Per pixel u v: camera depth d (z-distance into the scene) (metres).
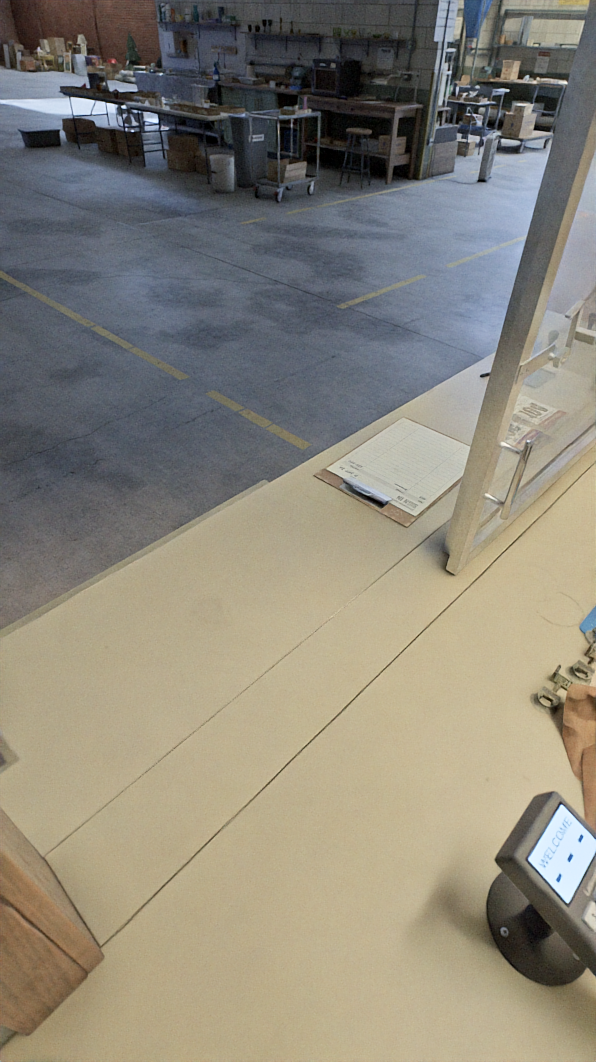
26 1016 0.470
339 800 0.654
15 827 0.514
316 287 4.578
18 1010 0.454
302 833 0.626
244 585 0.900
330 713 0.736
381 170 8.284
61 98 14.595
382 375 3.449
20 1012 0.458
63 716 0.722
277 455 2.777
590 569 0.949
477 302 4.428
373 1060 0.490
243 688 0.760
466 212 6.626
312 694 0.756
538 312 0.640
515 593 0.903
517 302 0.678
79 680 0.762
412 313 4.218
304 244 5.469
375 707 0.745
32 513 2.401
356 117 8.168
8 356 3.497
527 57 11.861
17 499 2.468
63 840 0.615
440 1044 0.499
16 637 0.812
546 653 0.817
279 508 1.045
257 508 1.044
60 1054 0.487
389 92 7.669
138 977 0.528
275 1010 0.513
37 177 7.389
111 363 3.466
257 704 0.743
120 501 2.478
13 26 23.925
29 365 3.415
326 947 0.549
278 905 0.574
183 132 10.735
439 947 0.552
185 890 0.582
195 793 0.655
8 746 0.321
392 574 0.927
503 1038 0.503
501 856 0.487
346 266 5.002
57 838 0.615
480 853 0.616
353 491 1.083
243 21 8.716
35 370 3.369
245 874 0.594
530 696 0.762
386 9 7.201
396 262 5.129
